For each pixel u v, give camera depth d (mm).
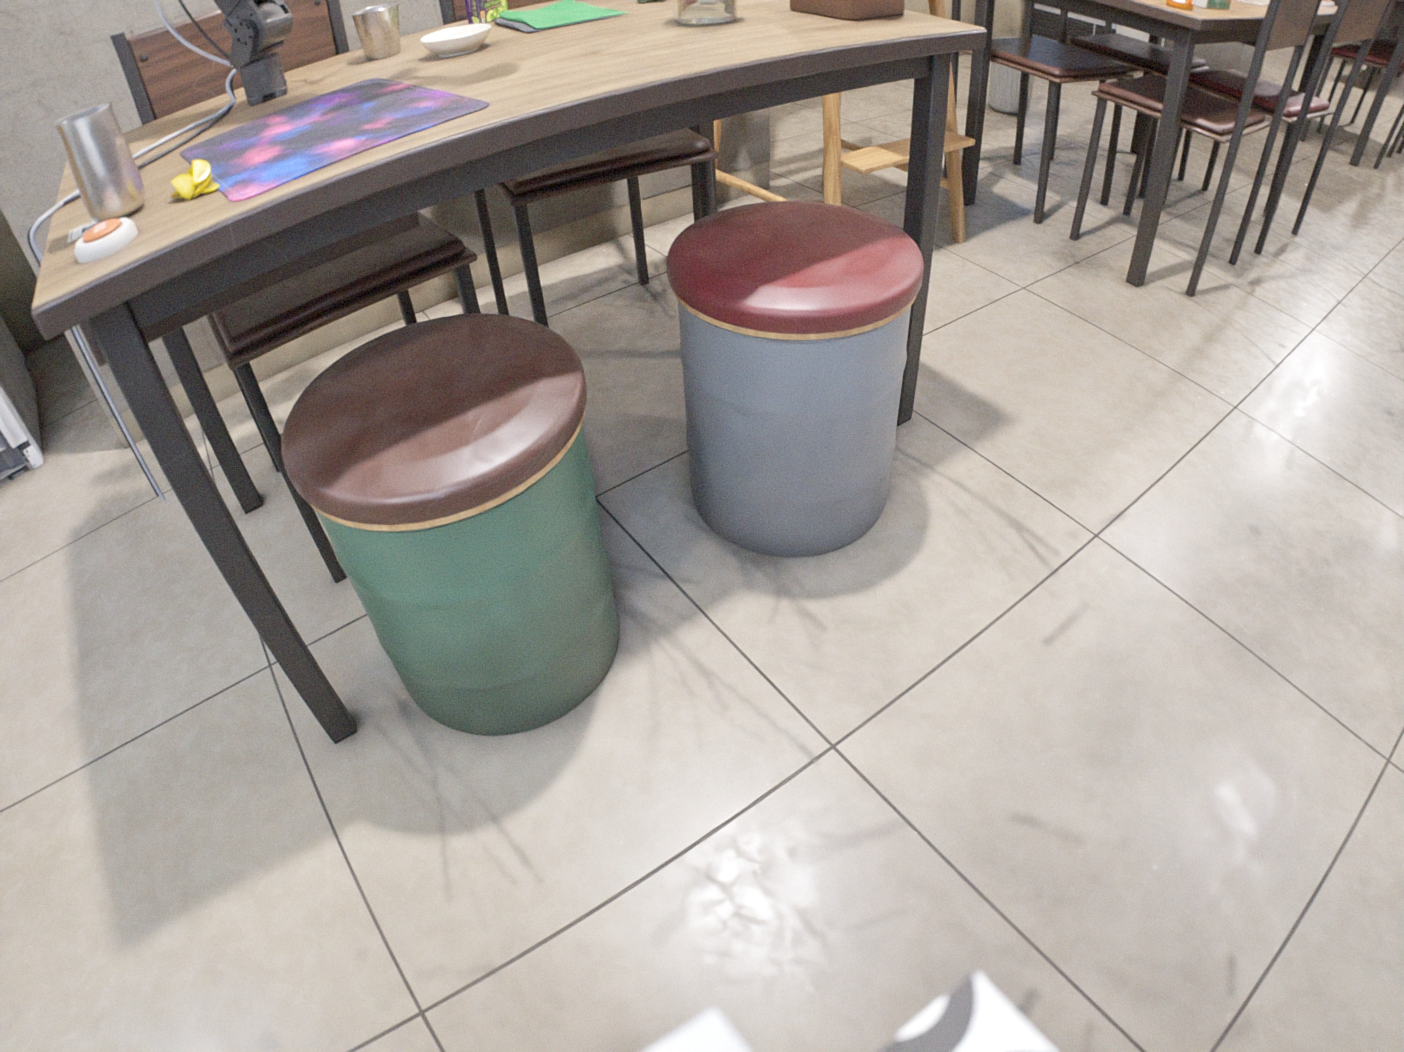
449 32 1005
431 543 797
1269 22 1342
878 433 1154
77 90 1141
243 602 832
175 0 1163
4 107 1083
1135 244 1827
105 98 1179
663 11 1106
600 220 2071
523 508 829
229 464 1317
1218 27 1413
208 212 606
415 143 669
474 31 1008
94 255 562
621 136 833
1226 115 1648
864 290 979
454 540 802
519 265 2001
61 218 682
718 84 817
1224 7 1510
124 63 939
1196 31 1431
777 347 1007
